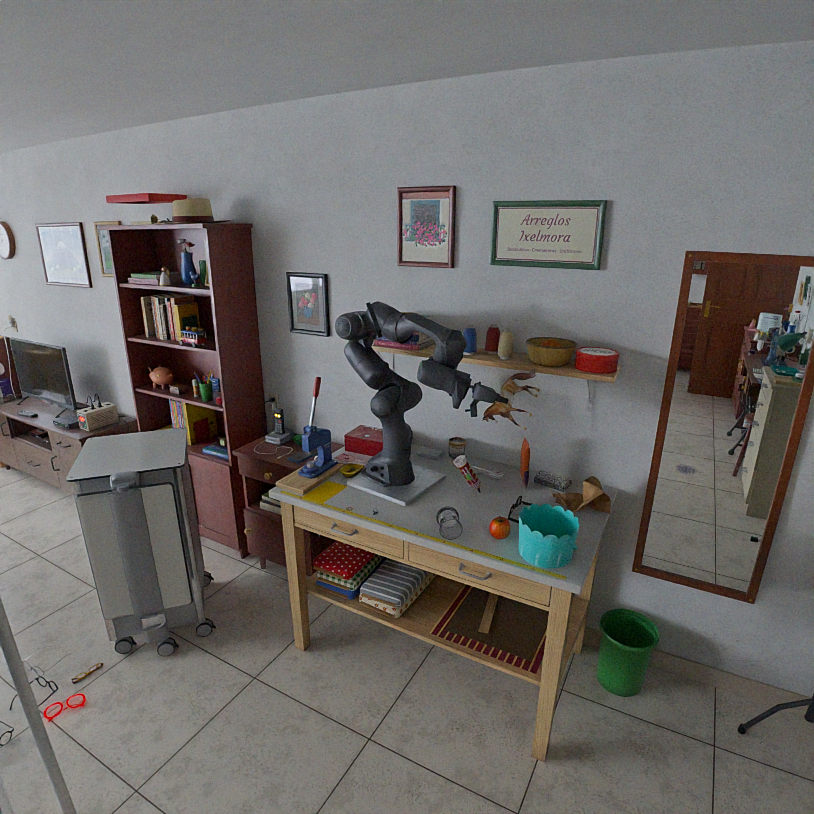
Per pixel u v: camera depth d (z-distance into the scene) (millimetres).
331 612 2544
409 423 2486
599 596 2255
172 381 3046
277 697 2066
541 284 2005
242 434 2792
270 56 1696
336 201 2340
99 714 1962
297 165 2385
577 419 2086
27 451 3597
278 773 1762
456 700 2061
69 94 2097
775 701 1992
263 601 2613
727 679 2065
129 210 3034
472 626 2040
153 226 2494
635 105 1686
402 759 1819
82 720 1933
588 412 2056
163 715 1970
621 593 2201
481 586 1720
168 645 2239
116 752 1814
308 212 2428
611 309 1907
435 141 2046
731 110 1564
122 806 1632
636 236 1798
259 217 2577
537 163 1887
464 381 1768
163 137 2742
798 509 1782
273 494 2040
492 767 1790
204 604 2583
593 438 2075
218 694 2072
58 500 3547
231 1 1262
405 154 2121
